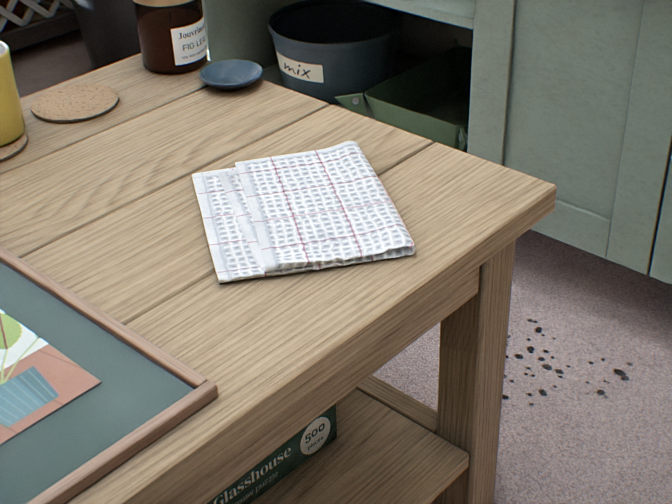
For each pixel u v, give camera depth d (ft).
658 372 4.539
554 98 4.453
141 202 3.072
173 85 3.832
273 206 2.960
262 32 6.425
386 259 2.762
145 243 2.870
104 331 2.490
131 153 3.356
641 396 4.406
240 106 3.650
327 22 6.498
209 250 2.828
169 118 3.581
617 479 3.995
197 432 2.199
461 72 6.083
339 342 2.460
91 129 3.523
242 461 2.497
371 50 5.851
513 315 4.935
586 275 5.209
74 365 2.369
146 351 2.389
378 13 6.362
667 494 3.921
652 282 5.138
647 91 4.095
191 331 2.510
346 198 2.987
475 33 4.573
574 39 4.248
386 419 3.718
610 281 5.157
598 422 4.274
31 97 3.774
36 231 2.945
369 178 3.071
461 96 6.066
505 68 4.543
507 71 4.542
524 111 4.600
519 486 3.978
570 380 4.510
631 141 4.252
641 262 4.494
